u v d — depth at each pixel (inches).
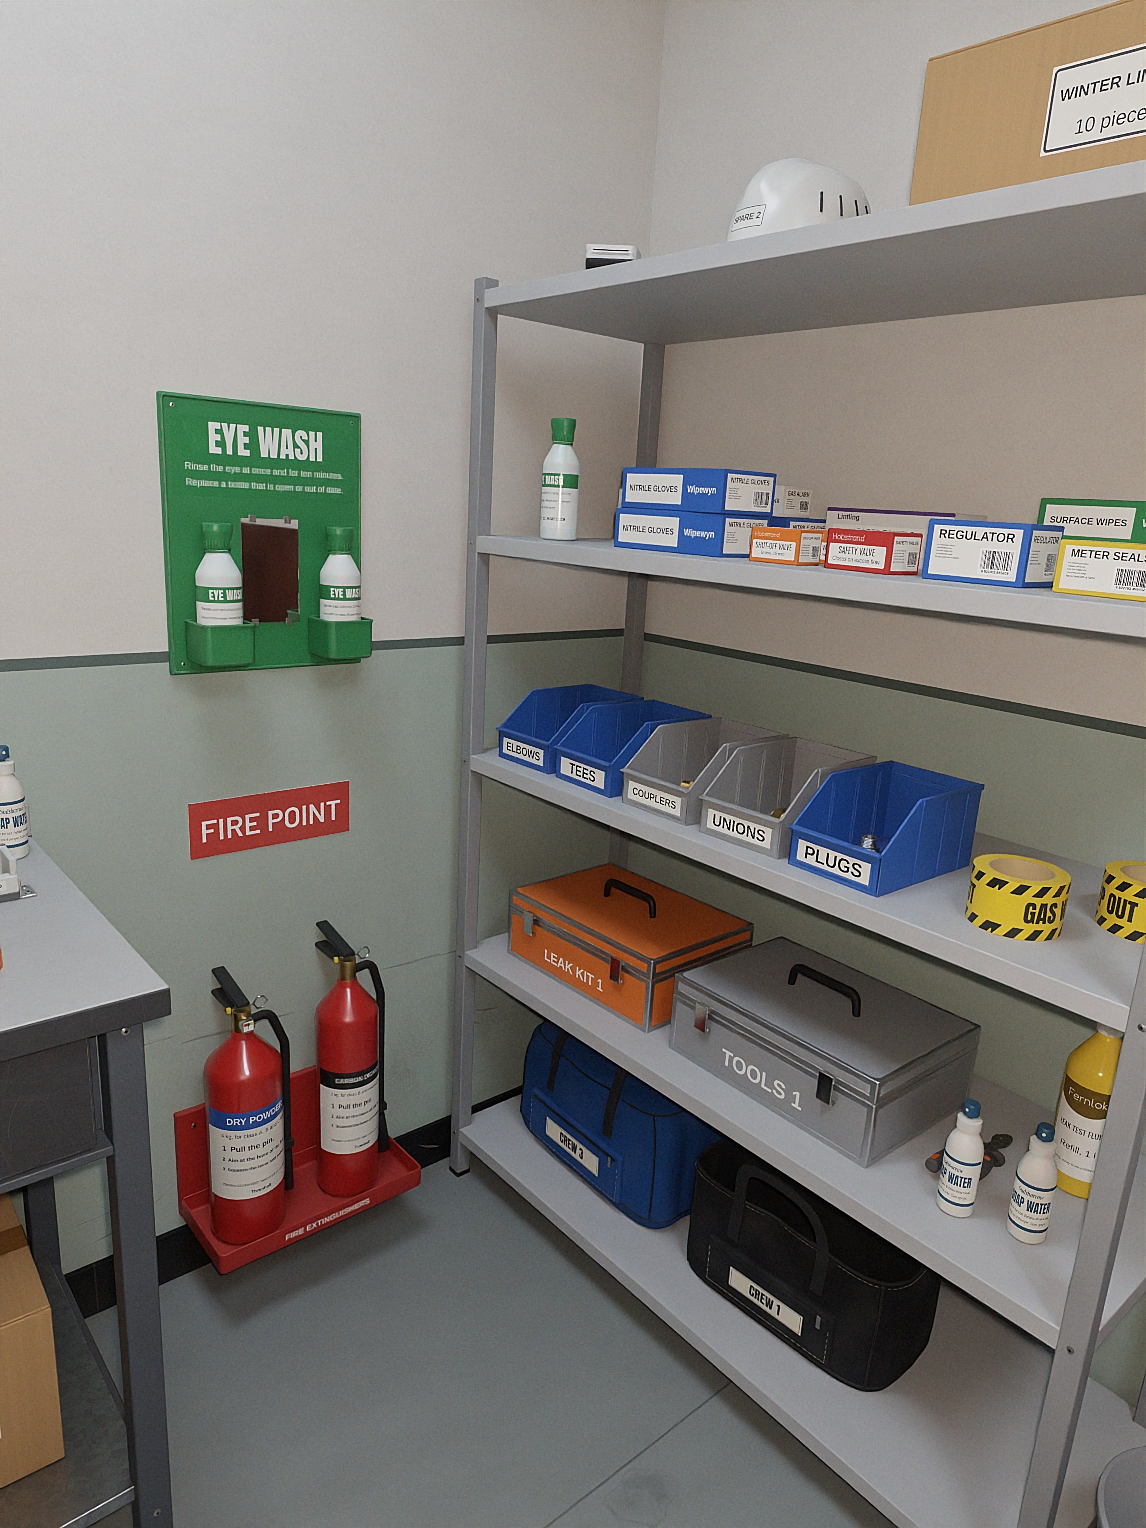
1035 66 42.89
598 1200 77.24
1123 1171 42.89
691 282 57.11
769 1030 61.00
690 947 70.96
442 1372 66.91
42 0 51.45
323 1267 75.32
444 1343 69.20
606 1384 66.72
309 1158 78.49
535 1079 83.50
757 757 63.64
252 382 62.70
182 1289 72.51
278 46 59.22
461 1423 63.31
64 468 57.01
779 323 67.88
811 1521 58.43
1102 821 59.45
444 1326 70.62
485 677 75.76
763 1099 62.09
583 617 85.02
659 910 77.18
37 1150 42.27
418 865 79.72
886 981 72.29
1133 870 51.14
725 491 59.34
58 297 54.90
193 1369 66.04
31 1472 50.46
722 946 73.54
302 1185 76.05
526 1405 64.84
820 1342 62.05
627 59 75.12
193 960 69.06
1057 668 60.31
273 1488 58.53
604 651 87.50
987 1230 52.31
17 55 51.30
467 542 73.29
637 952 69.63
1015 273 50.83
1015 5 57.40
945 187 46.42
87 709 60.80
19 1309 48.66
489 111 68.87
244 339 61.79
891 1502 54.85
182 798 65.92
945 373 63.27
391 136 64.84
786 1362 63.49
